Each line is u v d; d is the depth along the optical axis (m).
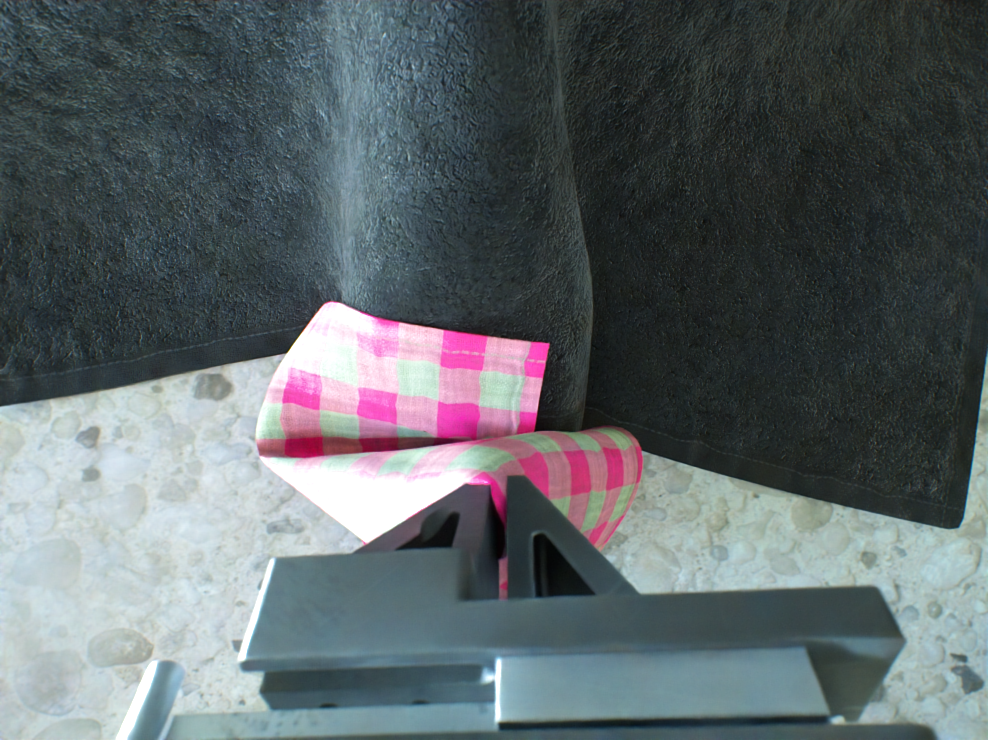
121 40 0.187
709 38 0.231
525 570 0.122
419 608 0.090
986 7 0.283
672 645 0.083
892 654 0.083
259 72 0.197
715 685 0.080
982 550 0.280
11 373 0.246
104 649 0.249
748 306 0.271
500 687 0.083
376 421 0.203
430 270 0.177
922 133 0.281
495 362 0.188
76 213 0.242
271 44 0.189
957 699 0.277
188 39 0.189
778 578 0.272
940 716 0.276
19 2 0.176
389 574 0.095
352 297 0.189
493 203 0.168
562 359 0.204
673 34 0.220
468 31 0.145
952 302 0.279
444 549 0.097
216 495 0.254
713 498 0.271
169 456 0.254
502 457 0.150
